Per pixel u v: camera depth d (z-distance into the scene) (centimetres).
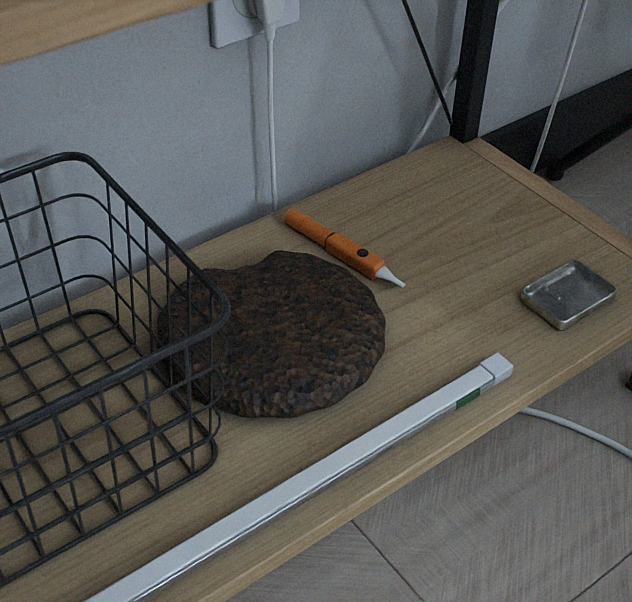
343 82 88.7
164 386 72.3
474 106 94.5
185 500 64.8
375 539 78.9
